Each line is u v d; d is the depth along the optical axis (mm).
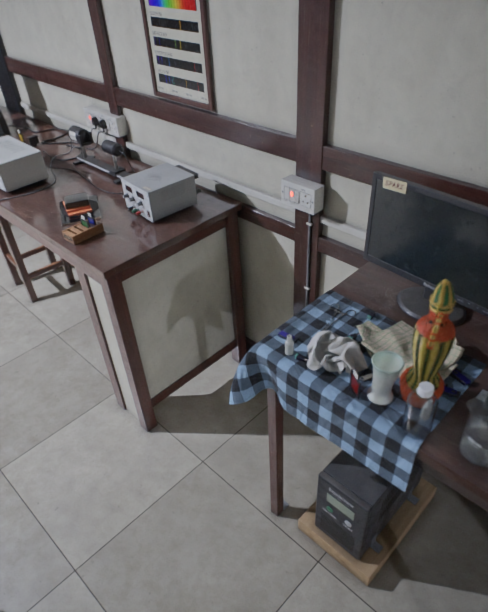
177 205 1912
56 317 2859
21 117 2979
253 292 2284
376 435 1109
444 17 1186
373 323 1365
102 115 2363
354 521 1553
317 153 1613
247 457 2075
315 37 1420
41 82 2745
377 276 1538
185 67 1874
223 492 1954
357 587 1663
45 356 2606
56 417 2283
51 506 1937
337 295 1468
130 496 1957
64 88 2556
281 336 1332
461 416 1109
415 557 1732
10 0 2558
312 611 1612
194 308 2108
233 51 1687
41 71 2640
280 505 1838
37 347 2664
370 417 1115
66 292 3046
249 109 1762
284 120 1675
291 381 1247
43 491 1990
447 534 1790
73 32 2298
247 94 1735
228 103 1820
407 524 1762
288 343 1256
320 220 1757
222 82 1791
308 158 1649
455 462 1020
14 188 2137
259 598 1649
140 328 1925
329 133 1573
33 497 1971
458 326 1343
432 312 981
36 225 1910
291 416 2232
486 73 1181
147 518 1883
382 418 1110
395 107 1379
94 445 2153
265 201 1933
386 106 1396
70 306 2934
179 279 1969
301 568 1718
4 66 2910
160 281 1898
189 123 1994
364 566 1656
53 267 2970
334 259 1822
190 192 1926
